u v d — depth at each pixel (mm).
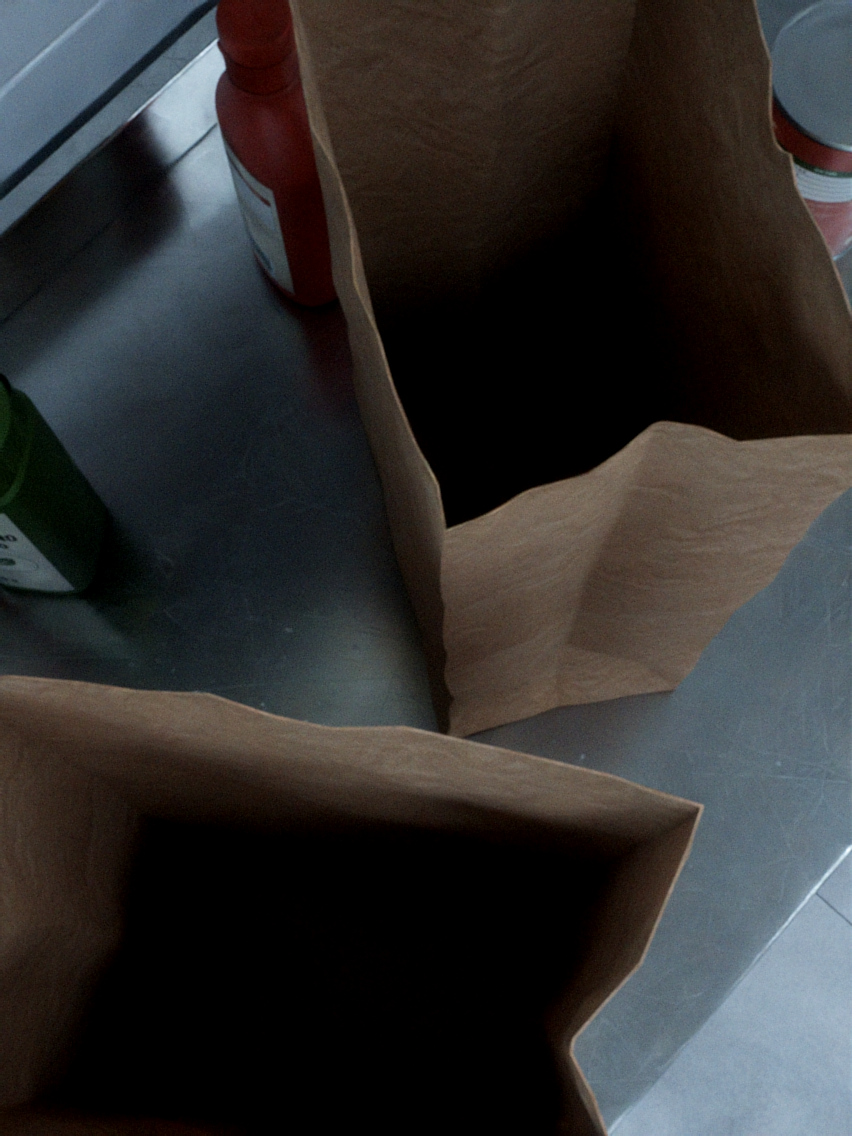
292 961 705
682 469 433
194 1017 701
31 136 772
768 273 469
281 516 760
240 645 744
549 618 566
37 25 715
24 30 710
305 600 750
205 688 739
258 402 773
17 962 476
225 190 799
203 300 785
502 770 385
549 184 620
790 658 751
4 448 593
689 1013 711
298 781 478
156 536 755
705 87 479
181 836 720
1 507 614
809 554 763
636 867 448
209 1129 518
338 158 565
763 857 728
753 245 471
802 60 696
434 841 600
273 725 383
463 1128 694
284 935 709
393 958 709
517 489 764
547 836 509
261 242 741
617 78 562
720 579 524
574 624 623
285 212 686
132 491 760
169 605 748
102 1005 613
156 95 744
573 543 459
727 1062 1558
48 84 753
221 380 775
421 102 535
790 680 748
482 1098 695
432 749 388
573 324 775
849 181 713
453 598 456
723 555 497
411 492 452
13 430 597
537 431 769
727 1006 1570
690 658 687
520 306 710
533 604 517
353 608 750
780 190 427
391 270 657
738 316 501
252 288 787
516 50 509
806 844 730
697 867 726
